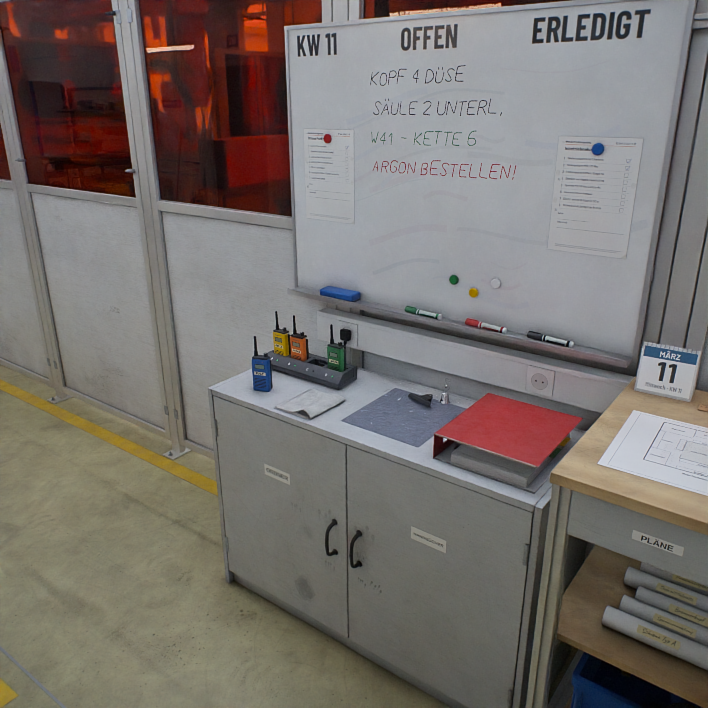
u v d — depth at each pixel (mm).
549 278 1845
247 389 2172
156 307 3101
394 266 2153
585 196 1718
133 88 2738
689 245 1645
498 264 1927
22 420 3732
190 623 2282
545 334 1903
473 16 1757
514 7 1684
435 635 1879
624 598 1534
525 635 1677
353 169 2135
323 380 2179
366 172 2110
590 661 1703
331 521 2007
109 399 3660
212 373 3019
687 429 1469
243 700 1989
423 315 2099
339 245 2266
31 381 4247
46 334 3844
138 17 2613
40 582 2480
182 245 2877
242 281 2711
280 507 2140
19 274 3864
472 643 1800
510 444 1666
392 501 1824
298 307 2561
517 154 1796
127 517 2861
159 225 2906
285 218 2442
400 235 2103
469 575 1733
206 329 2950
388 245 2142
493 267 1939
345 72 2047
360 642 2096
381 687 2029
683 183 1613
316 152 2206
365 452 1831
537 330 1914
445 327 2034
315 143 2197
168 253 2953
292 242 2478
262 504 2195
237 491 2260
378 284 2214
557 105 1695
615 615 1487
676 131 1590
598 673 1814
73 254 3439
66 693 2016
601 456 1363
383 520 1868
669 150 1567
